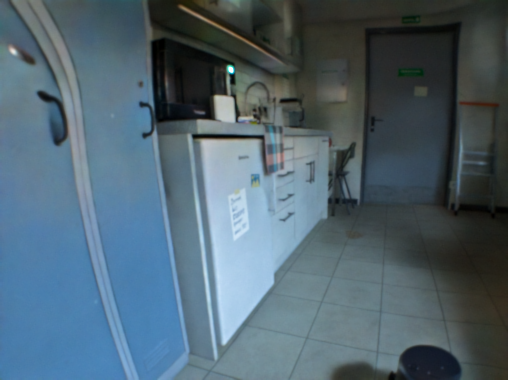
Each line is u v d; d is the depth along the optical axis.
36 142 0.538
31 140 0.531
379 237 2.476
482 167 3.106
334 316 1.394
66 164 0.600
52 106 0.559
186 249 1.006
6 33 0.524
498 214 3.103
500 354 1.061
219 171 1.022
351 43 3.198
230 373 1.062
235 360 1.128
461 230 2.601
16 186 0.516
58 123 0.572
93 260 0.693
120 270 0.780
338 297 1.559
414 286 1.654
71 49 0.590
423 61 3.128
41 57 0.549
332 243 2.359
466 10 2.736
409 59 3.174
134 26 0.725
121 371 0.779
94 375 0.690
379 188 3.705
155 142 0.869
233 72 1.229
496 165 2.883
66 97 0.582
